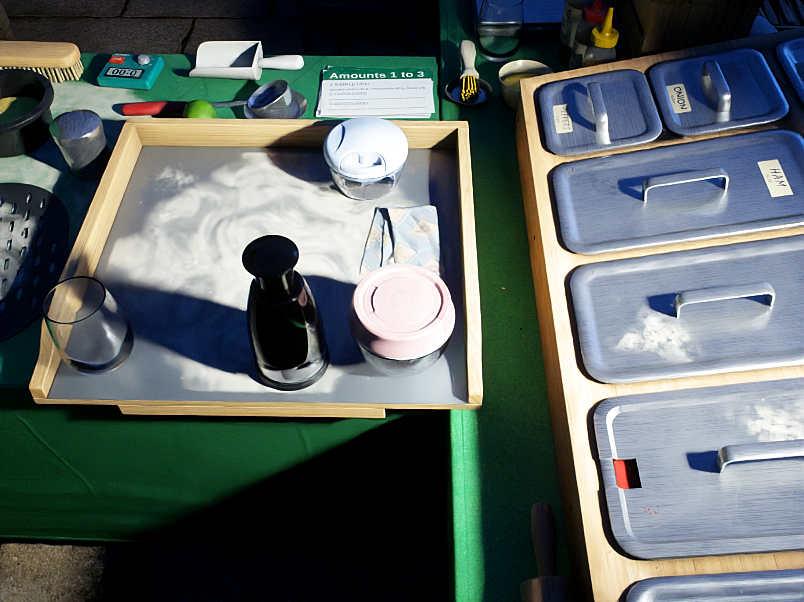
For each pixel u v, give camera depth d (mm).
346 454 1077
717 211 908
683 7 1134
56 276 1032
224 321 969
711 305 825
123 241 1062
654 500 703
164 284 1010
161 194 1125
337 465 1112
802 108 987
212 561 1523
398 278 884
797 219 865
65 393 898
